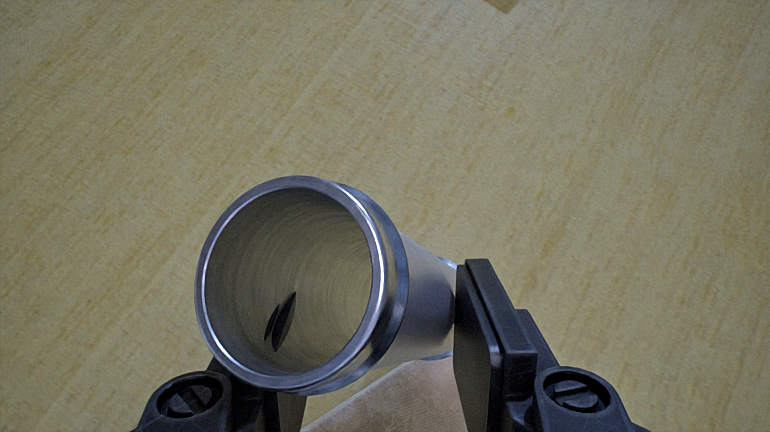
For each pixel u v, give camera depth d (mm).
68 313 273
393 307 68
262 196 74
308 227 92
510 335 81
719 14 346
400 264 70
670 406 261
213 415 68
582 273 284
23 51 328
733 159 309
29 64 325
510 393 79
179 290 278
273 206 78
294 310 98
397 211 295
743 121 318
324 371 64
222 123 313
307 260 102
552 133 314
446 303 106
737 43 338
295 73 326
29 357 265
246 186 299
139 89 320
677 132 315
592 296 280
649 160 308
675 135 314
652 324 275
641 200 299
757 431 258
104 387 260
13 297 275
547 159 308
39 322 271
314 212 86
